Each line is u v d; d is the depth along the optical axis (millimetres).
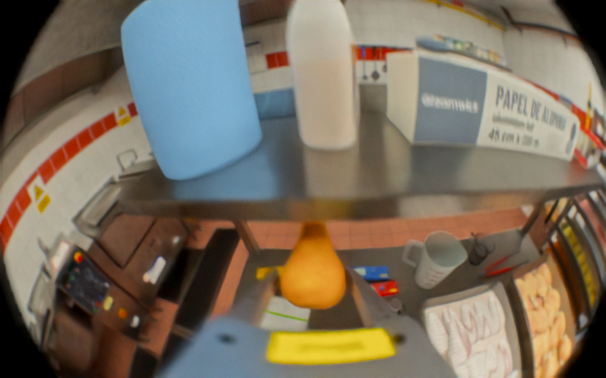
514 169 129
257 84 2086
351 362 54
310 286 159
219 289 1412
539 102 104
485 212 1639
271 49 1809
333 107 162
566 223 278
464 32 1252
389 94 238
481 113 148
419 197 125
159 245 1352
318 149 197
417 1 1191
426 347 53
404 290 455
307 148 202
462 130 167
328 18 116
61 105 536
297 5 118
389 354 55
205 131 164
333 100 158
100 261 702
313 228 215
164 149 161
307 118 176
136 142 1754
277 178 161
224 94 162
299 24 123
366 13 1436
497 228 1421
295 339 70
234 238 1883
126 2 385
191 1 90
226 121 175
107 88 1130
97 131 1136
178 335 1029
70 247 499
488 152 162
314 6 113
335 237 1765
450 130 170
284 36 1705
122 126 1492
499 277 375
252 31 1667
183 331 1069
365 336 69
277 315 446
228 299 1338
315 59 138
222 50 141
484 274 395
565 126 93
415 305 411
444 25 1292
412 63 144
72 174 857
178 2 83
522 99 116
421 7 1230
